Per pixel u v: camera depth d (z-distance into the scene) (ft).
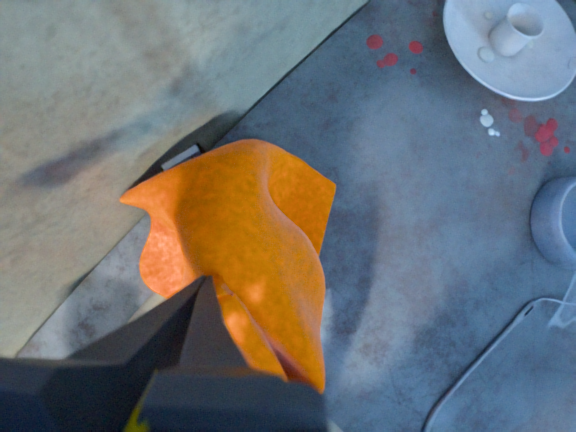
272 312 0.424
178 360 0.310
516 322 0.626
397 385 0.625
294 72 0.713
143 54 0.362
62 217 0.464
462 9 0.700
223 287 0.387
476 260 0.654
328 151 0.688
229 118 0.671
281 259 0.473
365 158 0.685
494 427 0.608
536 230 0.641
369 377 0.628
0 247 0.391
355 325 0.642
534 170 0.676
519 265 0.651
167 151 0.575
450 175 0.678
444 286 0.648
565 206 0.649
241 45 0.503
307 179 0.664
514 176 0.675
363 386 0.626
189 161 0.499
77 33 0.275
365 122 0.695
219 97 0.576
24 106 0.285
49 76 0.284
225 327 0.275
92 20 0.278
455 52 0.657
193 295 0.345
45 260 0.505
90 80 0.329
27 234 0.422
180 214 0.440
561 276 0.645
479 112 0.695
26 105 0.286
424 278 0.651
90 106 0.356
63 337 0.646
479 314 0.640
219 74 0.519
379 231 0.665
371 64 0.713
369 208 0.671
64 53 0.280
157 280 0.654
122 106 0.400
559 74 0.666
